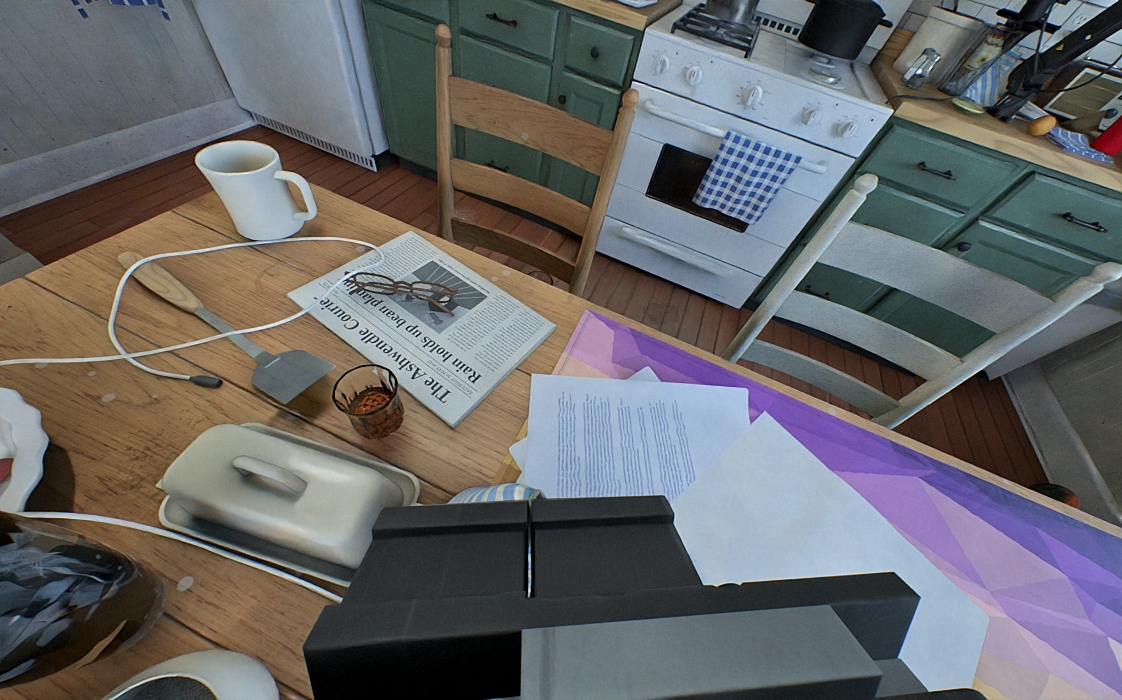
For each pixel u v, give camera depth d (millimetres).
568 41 1271
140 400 366
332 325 450
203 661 225
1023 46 1309
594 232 736
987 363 618
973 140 1058
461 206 1905
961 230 1235
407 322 472
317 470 299
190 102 1752
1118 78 1184
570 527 65
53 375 366
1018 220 1148
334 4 1400
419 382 424
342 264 519
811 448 471
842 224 580
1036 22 1104
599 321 539
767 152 1200
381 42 1516
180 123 1738
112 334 398
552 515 65
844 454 474
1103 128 1256
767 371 1585
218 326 424
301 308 464
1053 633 385
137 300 431
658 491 400
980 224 1190
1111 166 1026
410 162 1965
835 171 1221
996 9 1277
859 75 1289
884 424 755
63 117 1427
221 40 1667
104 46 1449
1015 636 376
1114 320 1432
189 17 1635
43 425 339
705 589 51
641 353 517
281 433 358
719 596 50
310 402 395
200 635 278
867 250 603
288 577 302
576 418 436
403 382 421
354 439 380
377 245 554
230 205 479
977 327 1411
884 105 1088
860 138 1144
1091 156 1046
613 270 1810
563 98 1371
